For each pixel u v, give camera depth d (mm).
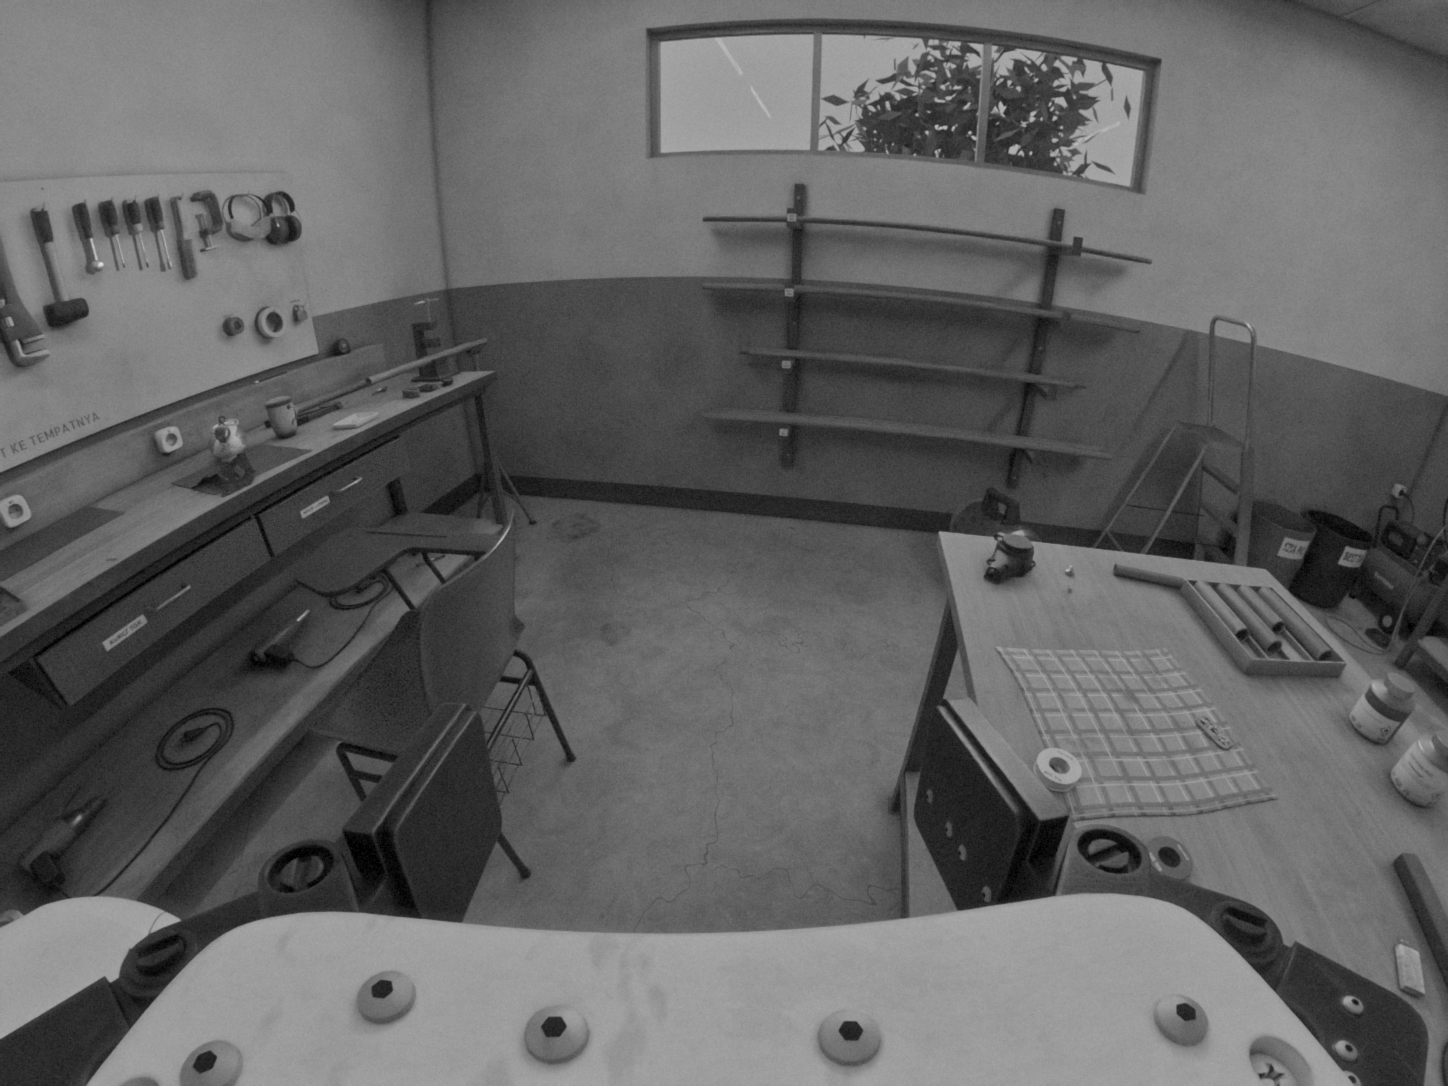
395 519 2492
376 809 69
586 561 2575
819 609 2283
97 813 969
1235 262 1931
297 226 1606
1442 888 363
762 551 2682
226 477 1122
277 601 1885
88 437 1101
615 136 2187
